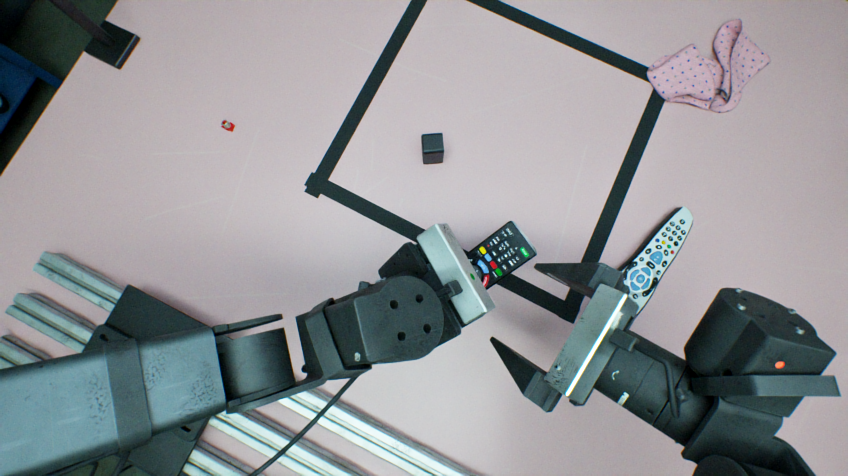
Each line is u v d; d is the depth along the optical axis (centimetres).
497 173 64.0
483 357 60.0
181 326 57.2
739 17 67.7
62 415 23.3
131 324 57.3
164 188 63.9
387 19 67.9
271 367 31.1
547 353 60.0
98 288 58.6
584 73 66.4
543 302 61.1
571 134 64.9
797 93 65.7
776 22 67.6
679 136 64.8
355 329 28.5
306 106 65.8
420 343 30.3
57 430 23.0
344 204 63.4
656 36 67.3
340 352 30.7
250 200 63.5
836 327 60.4
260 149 64.7
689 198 63.3
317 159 64.5
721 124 65.0
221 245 62.5
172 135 65.1
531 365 39.3
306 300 61.3
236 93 66.1
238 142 64.9
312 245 62.5
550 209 63.2
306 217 63.1
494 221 62.9
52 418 23.0
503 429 58.5
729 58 64.8
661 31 67.4
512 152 64.5
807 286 61.3
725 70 63.5
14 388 22.3
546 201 63.3
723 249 62.1
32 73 136.6
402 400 59.2
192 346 28.2
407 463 55.1
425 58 66.9
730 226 62.7
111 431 24.5
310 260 62.2
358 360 28.7
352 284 61.6
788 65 66.4
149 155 64.7
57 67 152.6
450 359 60.0
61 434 23.0
